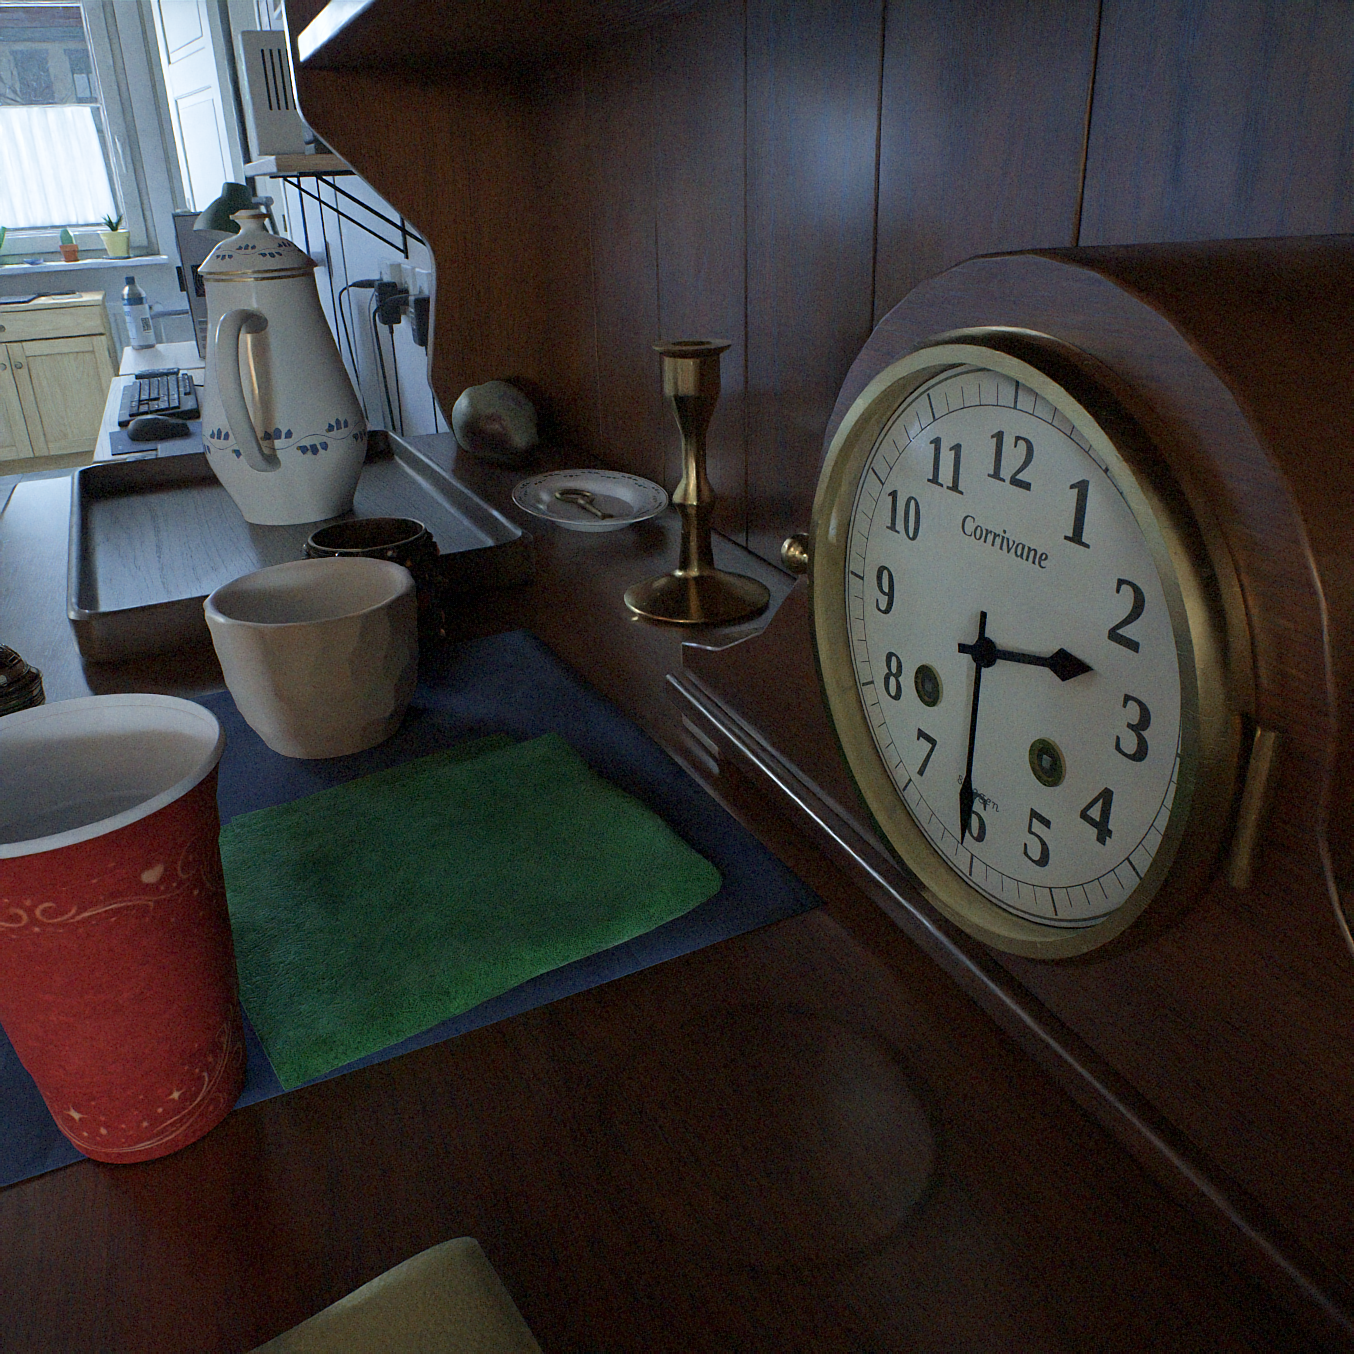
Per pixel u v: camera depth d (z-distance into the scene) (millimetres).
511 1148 297
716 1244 269
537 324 1069
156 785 310
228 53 4373
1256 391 213
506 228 1025
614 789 450
